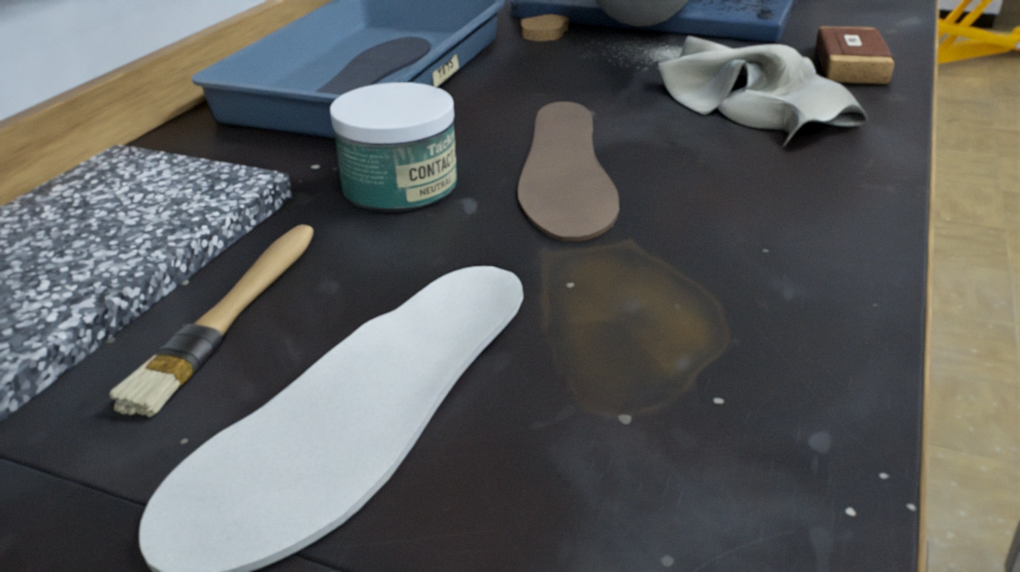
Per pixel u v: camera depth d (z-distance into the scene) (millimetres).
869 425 473
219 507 427
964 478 1645
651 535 414
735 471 447
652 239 642
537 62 966
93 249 603
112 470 457
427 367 513
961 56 3418
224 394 506
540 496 436
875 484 438
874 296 575
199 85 808
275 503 429
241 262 627
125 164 716
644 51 987
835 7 1114
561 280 599
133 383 495
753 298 576
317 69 950
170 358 512
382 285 598
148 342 550
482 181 726
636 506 429
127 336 555
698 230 652
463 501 434
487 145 786
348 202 700
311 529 411
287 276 610
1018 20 3941
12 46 720
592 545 410
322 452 457
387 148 653
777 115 792
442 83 909
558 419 482
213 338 533
